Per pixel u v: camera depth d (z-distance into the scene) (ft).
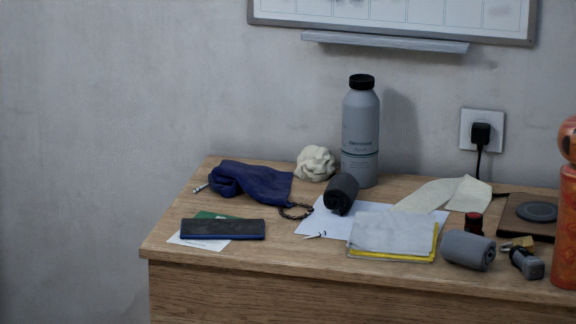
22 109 10.832
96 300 11.282
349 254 9.155
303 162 10.139
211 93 10.464
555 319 8.848
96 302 11.288
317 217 9.644
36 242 11.212
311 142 10.434
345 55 10.149
